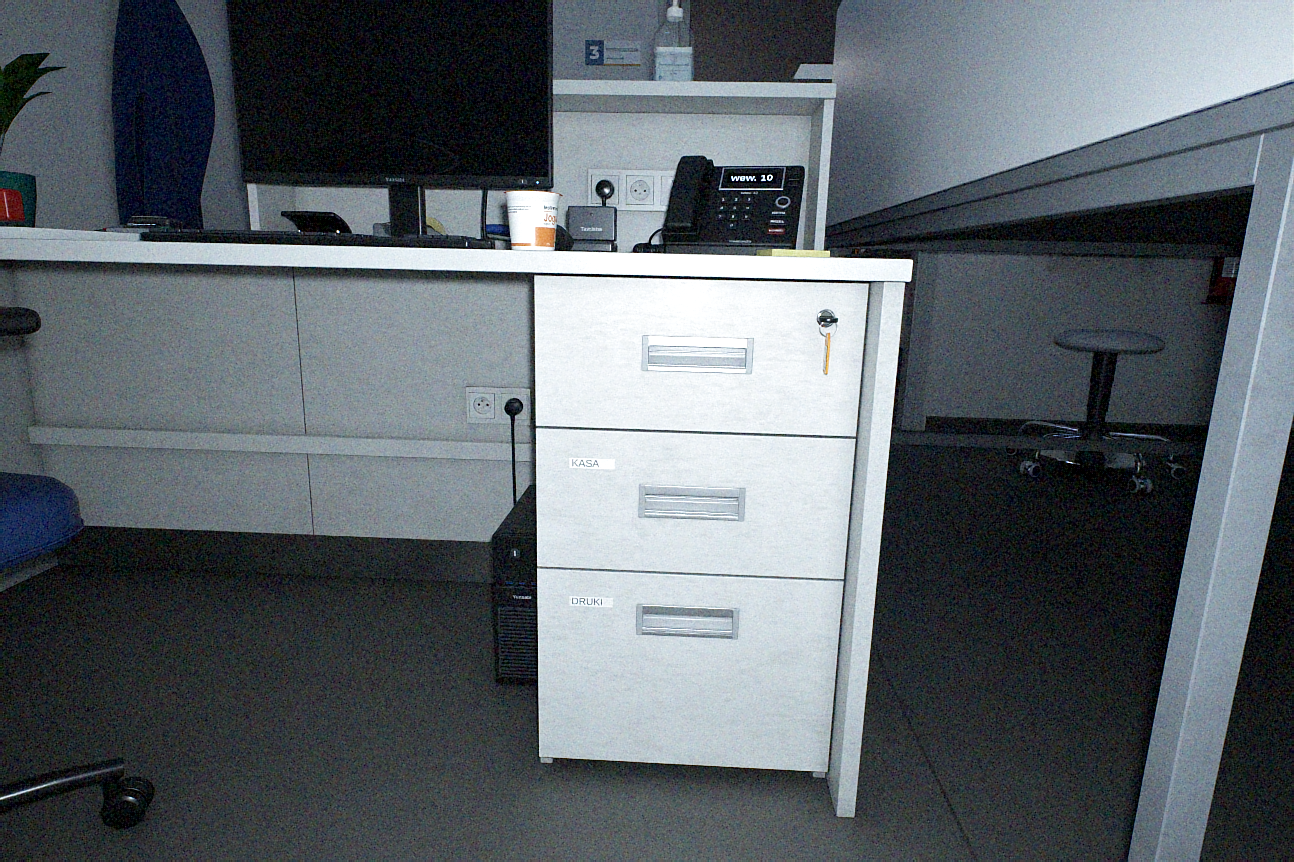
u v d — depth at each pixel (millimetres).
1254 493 544
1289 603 1730
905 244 2280
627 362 961
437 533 1716
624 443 984
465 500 1696
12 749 1117
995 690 1339
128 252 882
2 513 758
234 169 2460
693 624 1046
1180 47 594
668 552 1013
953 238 2241
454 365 1630
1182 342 3381
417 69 1236
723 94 1342
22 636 1445
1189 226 1484
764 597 1020
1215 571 558
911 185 1345
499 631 1289
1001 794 1072
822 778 1096
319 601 1623
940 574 1848
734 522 999
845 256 8306
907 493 2517
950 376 3465
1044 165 837
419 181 1275
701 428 974
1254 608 1699
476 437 1663
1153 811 618
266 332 1636
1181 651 591
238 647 1424
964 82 1089
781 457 977
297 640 1455
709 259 850
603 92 1351
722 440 976
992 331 3412
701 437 977
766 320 940
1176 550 2050
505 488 1685
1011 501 2457
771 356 950
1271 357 523
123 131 1906
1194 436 3464
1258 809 1054
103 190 1915
